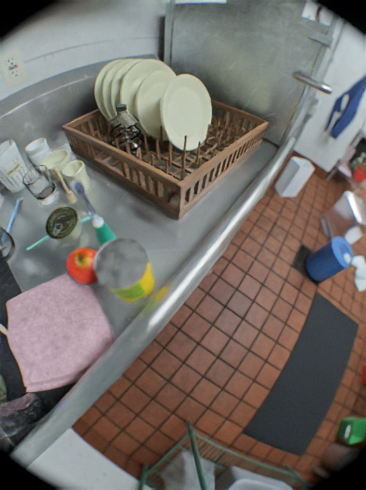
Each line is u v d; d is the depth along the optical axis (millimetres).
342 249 1037
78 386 172
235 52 419
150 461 601
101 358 199
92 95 494
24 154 432
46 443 116
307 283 1255
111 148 355
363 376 831
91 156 450
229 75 506
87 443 533
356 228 1175
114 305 294
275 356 983
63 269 316
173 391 859
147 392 844
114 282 215
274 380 901
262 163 536
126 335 215
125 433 690
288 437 675
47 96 369
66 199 404
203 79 574
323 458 514
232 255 1333
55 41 267
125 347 205
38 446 108
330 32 196
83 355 239
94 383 175
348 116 1186
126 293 236
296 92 417
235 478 401
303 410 771
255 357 981
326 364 930
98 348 250
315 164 1963
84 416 708
